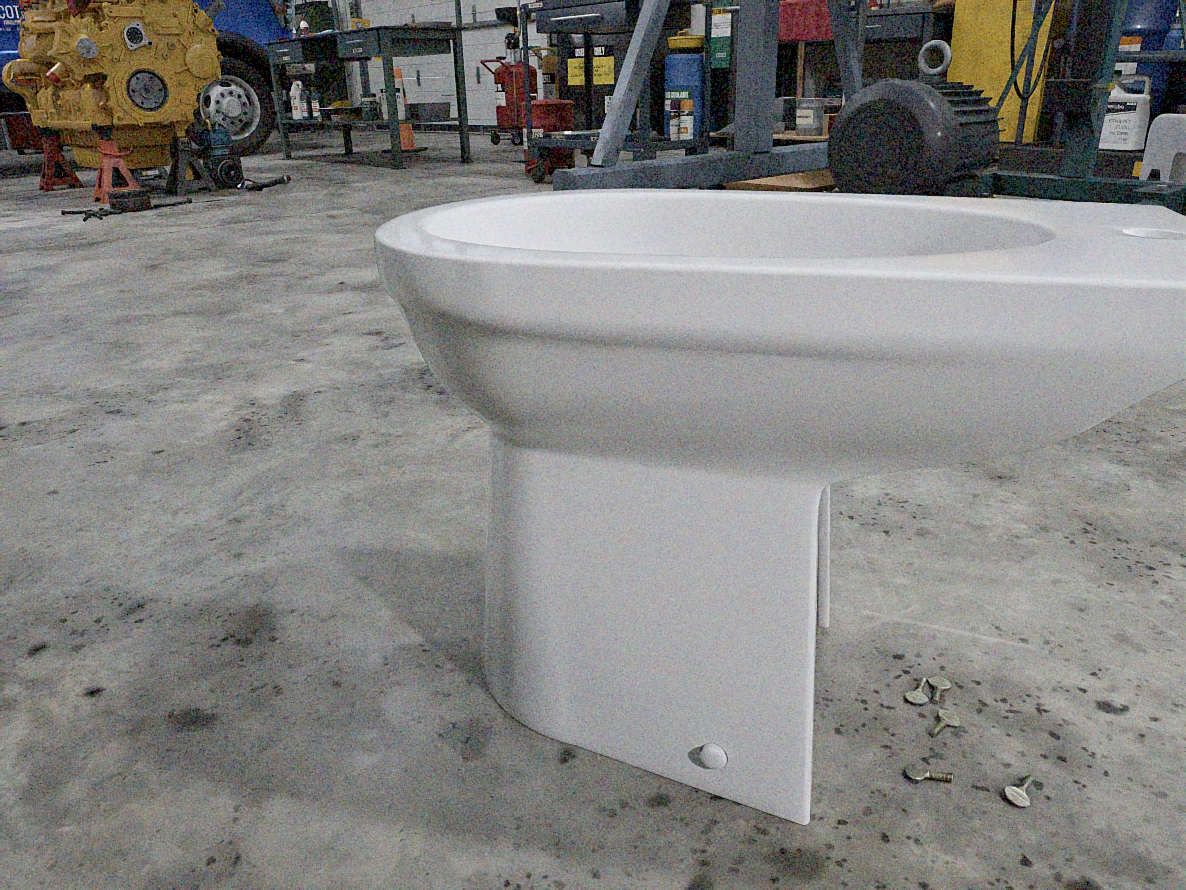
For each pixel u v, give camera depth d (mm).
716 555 573
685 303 437
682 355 460
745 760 598
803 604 557
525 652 664
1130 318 388
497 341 490
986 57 4910
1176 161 3177
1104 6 2294
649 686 619
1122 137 4078
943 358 420
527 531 627
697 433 518
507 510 637
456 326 497
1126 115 4037
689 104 4033
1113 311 388
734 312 432
